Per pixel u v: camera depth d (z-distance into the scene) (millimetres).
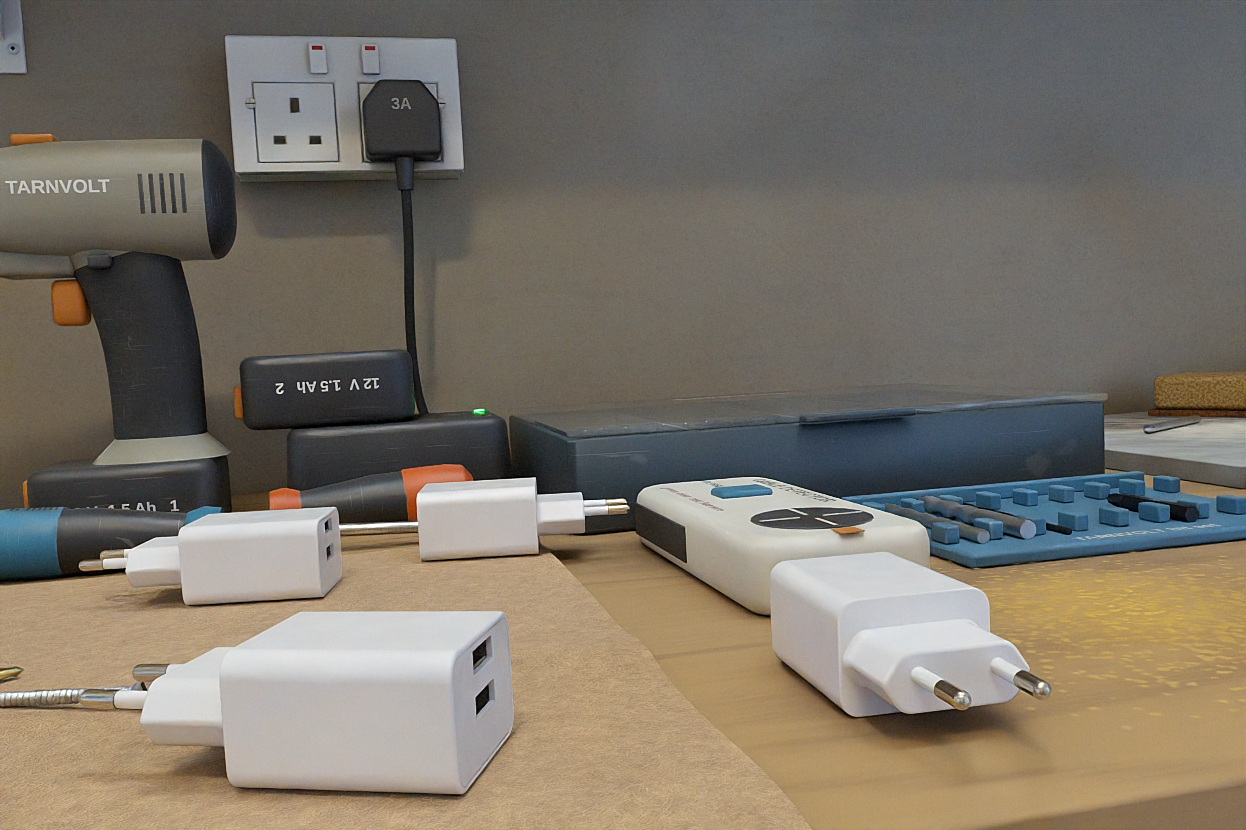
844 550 339
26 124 689
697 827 188
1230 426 723
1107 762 218
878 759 226
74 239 541
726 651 308
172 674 223
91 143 545
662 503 435
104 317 556
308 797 209
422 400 729
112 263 552
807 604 266
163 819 202
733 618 344
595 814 194
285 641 217
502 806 200
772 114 804
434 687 201
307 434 571
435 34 744
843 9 811
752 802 196
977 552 396
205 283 720
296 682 206
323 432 573
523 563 426
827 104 813
